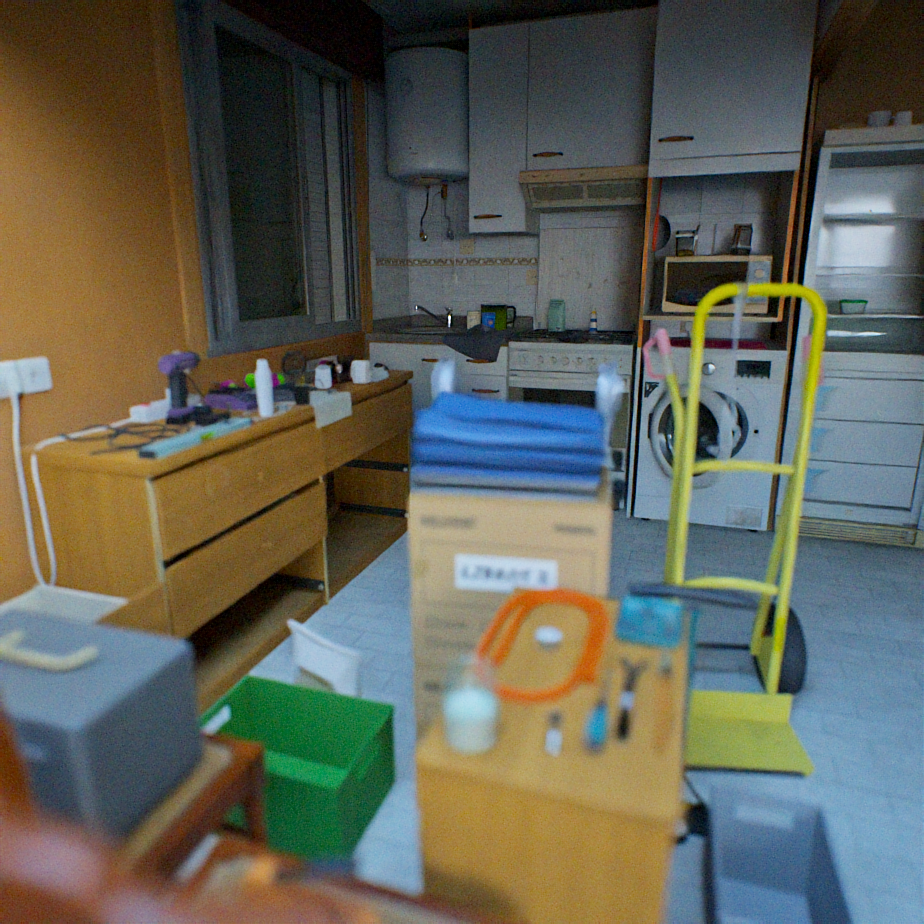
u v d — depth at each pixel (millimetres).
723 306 3109
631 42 3092
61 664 933
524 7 3358
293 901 304
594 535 1322
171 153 2181
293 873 746
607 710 962
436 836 911
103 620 1458
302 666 1770
